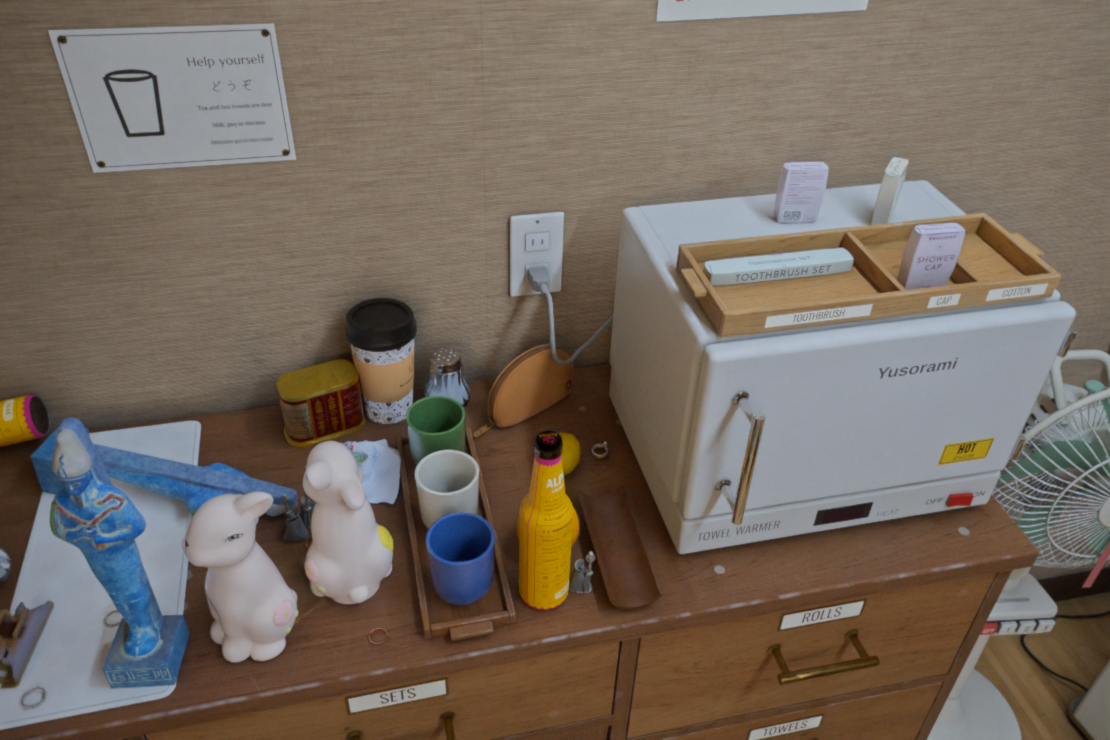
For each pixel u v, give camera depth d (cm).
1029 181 132.9
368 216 111.7
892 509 108.4
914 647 118.0
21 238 103.7
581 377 131.0
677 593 101.9
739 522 94.9
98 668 92.4
